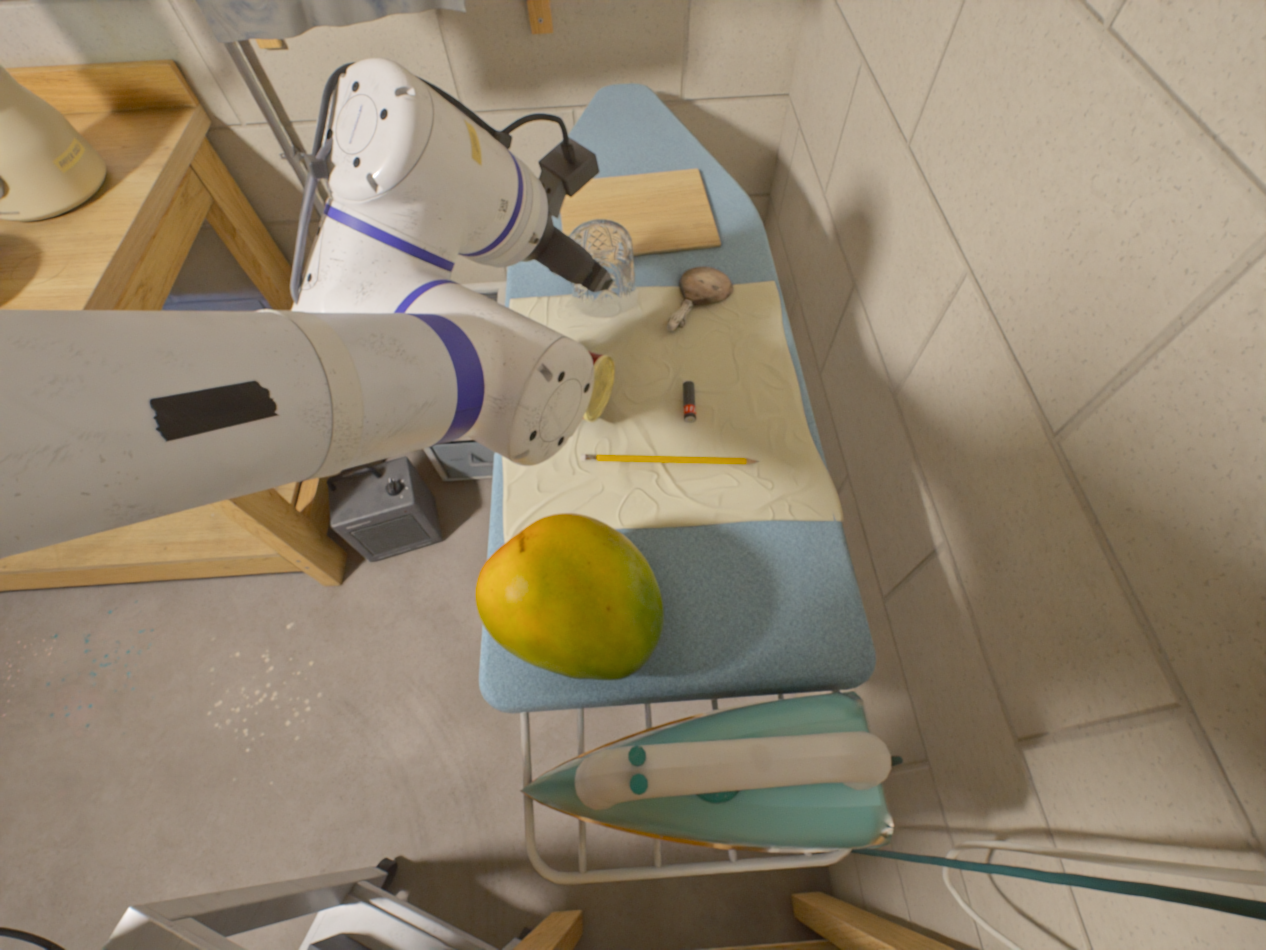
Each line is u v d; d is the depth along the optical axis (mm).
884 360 779
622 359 708
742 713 470
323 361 283
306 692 1369
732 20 1002
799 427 654
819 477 622
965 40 561
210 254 1330
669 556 581
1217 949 367
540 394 395
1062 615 482
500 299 1311
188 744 1317
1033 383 499
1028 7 476
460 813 1239
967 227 577
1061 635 485
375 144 405
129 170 955
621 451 643
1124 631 422
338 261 435
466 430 393
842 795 425
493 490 625
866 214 805
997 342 543
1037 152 477
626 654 460
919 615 727
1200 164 346
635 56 1040
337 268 435
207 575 1389
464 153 440
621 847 1204
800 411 665
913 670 753
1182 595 375
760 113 1138
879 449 812
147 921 604
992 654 582
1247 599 335
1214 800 362
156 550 1319
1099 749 452
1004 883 586
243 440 250
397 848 1210
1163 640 391
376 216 428
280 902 809
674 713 1330
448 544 1549
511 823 1228
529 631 451
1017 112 497
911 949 655
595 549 466
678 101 1109
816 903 1018
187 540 1329
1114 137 403
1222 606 350
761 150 1202
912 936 717
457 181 443
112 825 1241
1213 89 336
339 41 992
